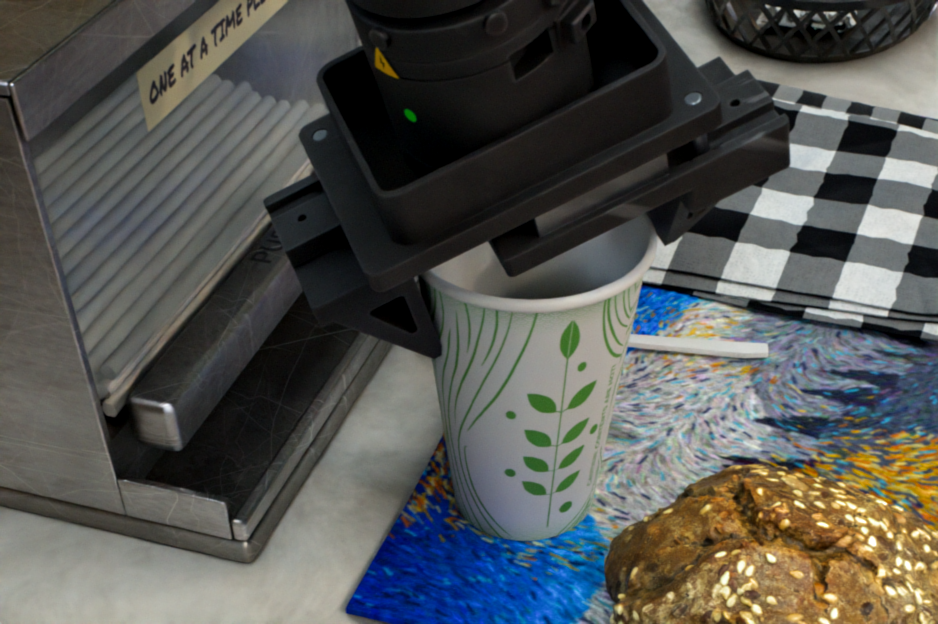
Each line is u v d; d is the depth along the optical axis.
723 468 0.488
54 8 0.384
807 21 0.702
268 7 0.482
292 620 0.446
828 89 0.713
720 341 0.541
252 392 0.518
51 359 0.422
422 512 0.478
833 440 0.494
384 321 0.392
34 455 0.462
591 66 0.340
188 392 0.448
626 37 0.347
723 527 0.412
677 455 0.494
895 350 0.536
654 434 0.501
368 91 0.369
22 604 0.456
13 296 0.408
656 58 0.323
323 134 0.373
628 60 0.352
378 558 0.462
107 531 0.481
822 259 0.563
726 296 0.563
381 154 0.362
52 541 0.479
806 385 0.521
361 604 0.446
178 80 0.434
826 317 0.547
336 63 0.359
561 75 0.322
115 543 0.477
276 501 0.474
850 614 0.389
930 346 0.538
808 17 0.700
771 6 0.769
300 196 0.393
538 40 0.316
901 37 0.742
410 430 0.517
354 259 0.382
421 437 0.513
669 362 0.536
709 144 0.357
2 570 0.469
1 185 0.376
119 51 0.392
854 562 0.398
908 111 0.691
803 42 0.752
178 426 0.446
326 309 0.379
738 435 0.501
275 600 0.453
